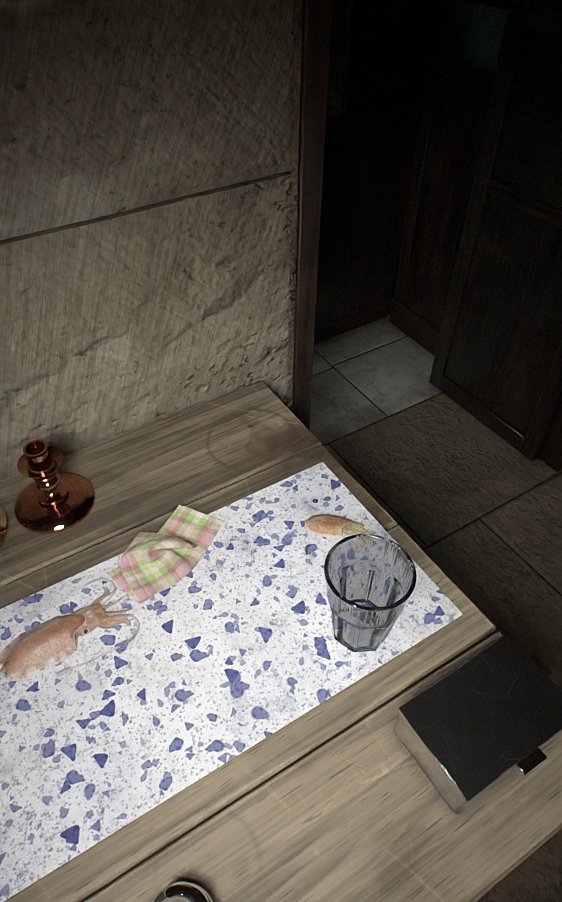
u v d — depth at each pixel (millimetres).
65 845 549
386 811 567
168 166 741
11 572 750
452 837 552
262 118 763
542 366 1877
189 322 891
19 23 585
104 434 934
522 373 1954
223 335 938
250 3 676
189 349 920
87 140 676
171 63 673
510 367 1987
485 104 1862
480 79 1824
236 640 685
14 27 585
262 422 933
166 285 835
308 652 675
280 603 717
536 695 590
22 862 541
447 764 548
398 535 785
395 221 2327
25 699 641
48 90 630
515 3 1517
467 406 2213
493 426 2139
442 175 2106
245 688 647
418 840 551
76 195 706
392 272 2485
